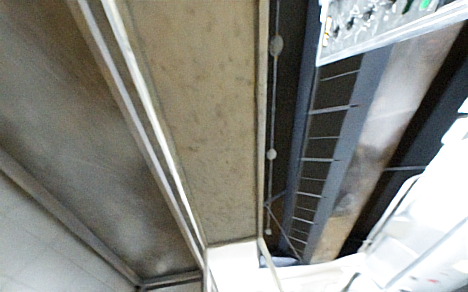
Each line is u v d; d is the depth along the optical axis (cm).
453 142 65.8
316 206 230.0
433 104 184.4
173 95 47.0
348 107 148.6
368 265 129.8
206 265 81.9
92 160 63.4
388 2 61.4
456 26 110.1
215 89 46.7
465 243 71.2
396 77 126.7
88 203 76.6
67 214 77.8
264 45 39.8
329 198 210.0
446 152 73.2
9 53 43.3
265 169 225.8
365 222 313.2
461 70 164.2
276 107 177.1
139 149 61.7
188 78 44.7
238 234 89.9
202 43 40.5
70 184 69.6
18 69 45.4
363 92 136.8
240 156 60.4
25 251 65.7
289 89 167.1
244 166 63.1
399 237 101.3
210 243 93.7
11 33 41.0
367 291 131.9
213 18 37.9
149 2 35.8
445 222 78.8
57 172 65.7
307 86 160.1
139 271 119.1
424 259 88.0
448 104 180.6
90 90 49.3
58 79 47.3
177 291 145.0
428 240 87.3
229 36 40.0
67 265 81.0
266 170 226.9
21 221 66.3
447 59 158.8
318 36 136.2
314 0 126.9
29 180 65.0
